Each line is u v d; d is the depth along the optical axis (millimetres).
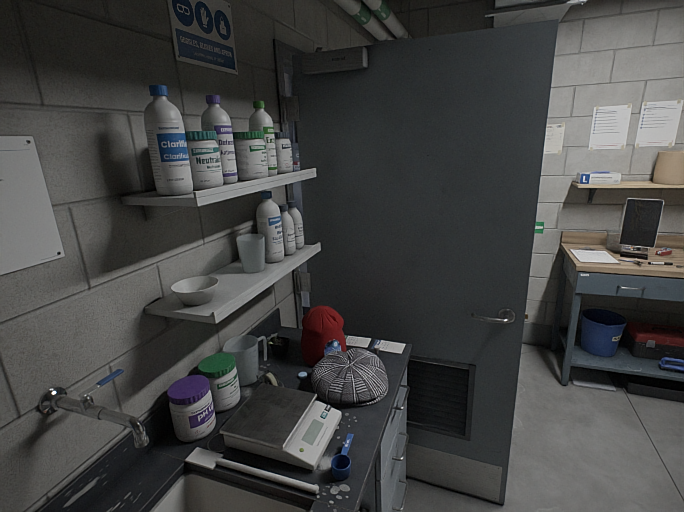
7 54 703
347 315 1827
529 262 1451
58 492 839
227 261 1360
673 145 2486
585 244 2802
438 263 1585
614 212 2706
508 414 1665
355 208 1652
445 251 1560
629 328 2691
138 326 1015
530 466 2024
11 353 740
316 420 1090
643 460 2035
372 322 1787
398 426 1473
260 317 1595
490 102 1345
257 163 1191
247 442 1017
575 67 2541
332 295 1826
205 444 1074
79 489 877
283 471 976
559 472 1982
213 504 1023
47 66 768
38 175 760
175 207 971
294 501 920
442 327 1662
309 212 1742
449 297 1610
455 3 2668
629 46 2417
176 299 1068
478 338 1615
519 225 1427
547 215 2857
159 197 899
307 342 1418
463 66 1344
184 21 1096
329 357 1321
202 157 979
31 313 772
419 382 1804
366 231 1664
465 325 1620
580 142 2653
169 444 1080
